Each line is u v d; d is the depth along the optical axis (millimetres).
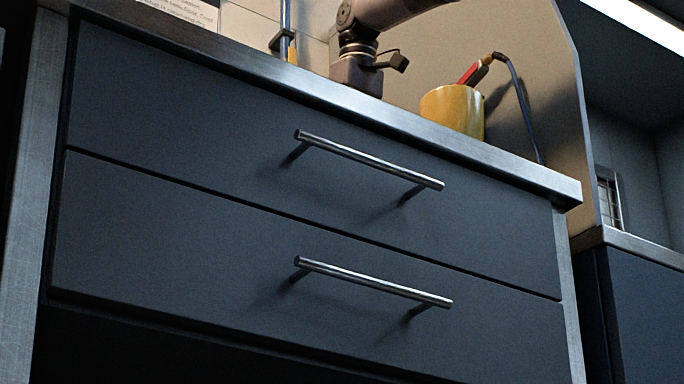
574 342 1184
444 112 1234
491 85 1544
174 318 874
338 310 976
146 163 906
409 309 1032
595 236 1280
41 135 864
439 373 1025
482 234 1140
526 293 1149
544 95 1427
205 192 933
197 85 973
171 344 907
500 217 1170
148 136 917
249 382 1010
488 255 1134
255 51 1017
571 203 1257
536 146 1400
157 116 931
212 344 906
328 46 2087
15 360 780
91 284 831
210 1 1929
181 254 893
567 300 1204
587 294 1271
